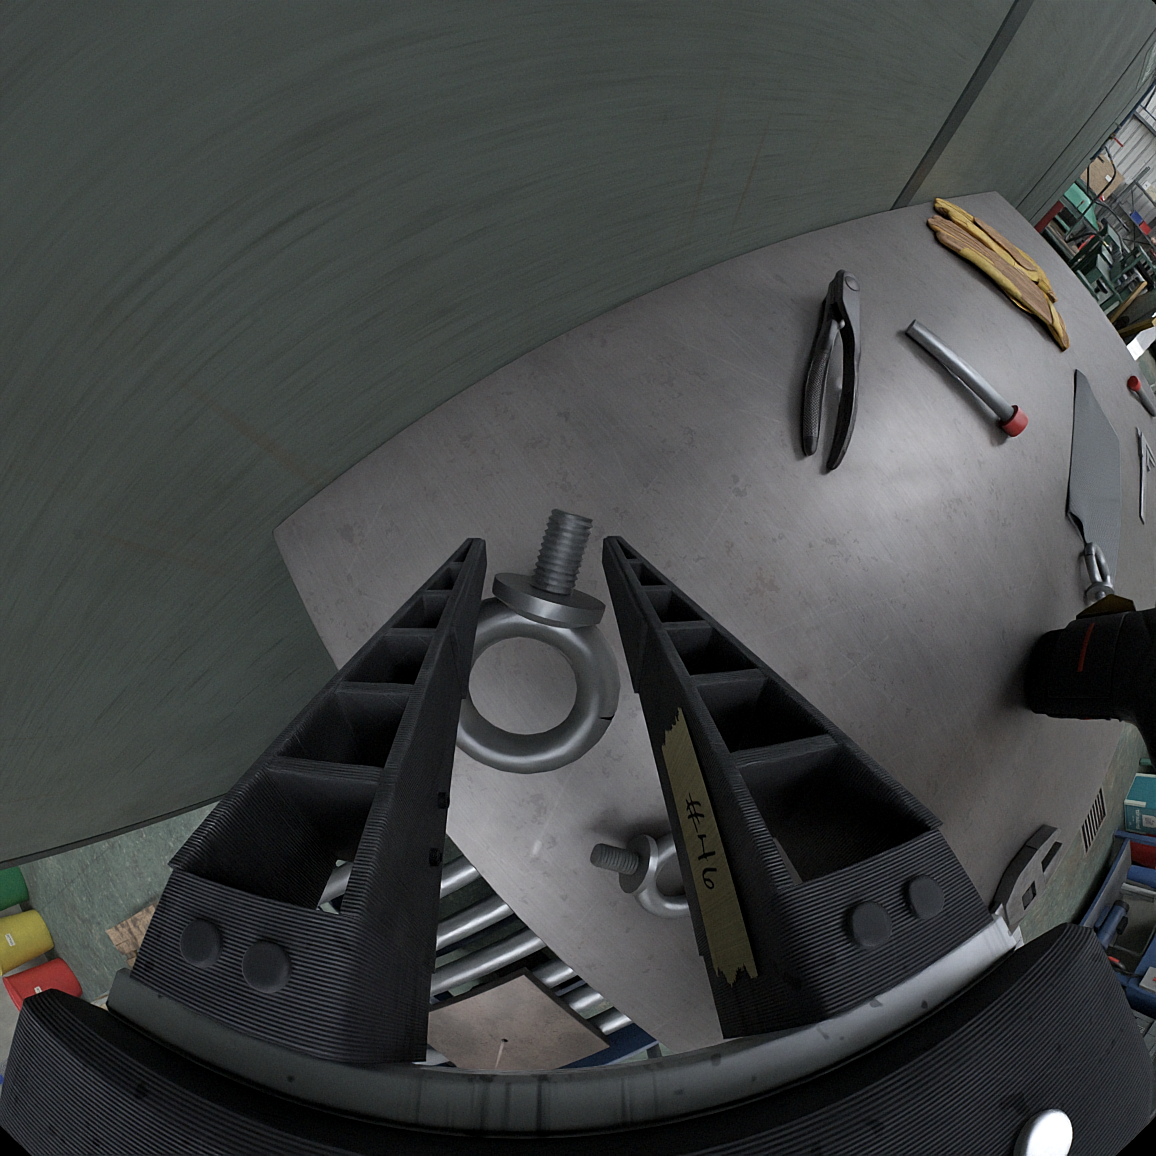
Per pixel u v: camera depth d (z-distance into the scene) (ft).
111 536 0.404
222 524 0.590
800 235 0.907
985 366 0.834
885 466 0.740
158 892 2.585
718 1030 0.484
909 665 0.650
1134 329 1.206
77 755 0.611
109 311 0.216
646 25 0.251
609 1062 1.403
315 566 0.682
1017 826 0.552
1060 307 1.003
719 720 0.191
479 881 2.930
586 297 0.740
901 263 0.915
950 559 0.697
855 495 0.723
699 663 0.237
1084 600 0.677
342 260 0.386
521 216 0.485
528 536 0.697
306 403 0.537
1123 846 2.171
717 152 0.519
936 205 1.027
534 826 0.595
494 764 0.353
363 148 0.276
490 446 0.733
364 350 0.534
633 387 0.763
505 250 0.529
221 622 0.797
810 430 0.715
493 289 0.589
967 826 0.567
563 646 0.343
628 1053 1.426
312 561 0.684
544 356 0.777
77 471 0.297
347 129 0.246
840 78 0.389
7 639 0.292
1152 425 0.903
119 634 0.538
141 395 0.316
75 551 0.357
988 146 0.764
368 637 0.657
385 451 0.731
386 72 0.210
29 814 0.503
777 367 0.784
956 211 1.026
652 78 0.337
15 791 0.416
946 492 0.732
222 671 0.964
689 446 0.737
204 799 1.896
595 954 0.538
